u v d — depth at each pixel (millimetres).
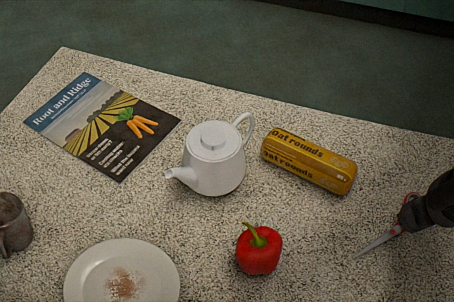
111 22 2750
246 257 782
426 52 2206
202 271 836
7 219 962
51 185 1040
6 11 2964
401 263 762
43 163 1092
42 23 2822
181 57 2450
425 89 2022
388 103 2003
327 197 916
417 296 700
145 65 2437
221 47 2469
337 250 817
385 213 856
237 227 900
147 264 856
